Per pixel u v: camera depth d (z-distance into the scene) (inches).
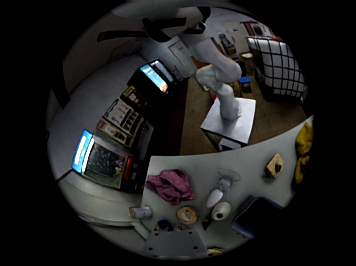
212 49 7.12
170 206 11.80
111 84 61.31
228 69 8.95
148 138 93.72
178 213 8.90
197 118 70.64
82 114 32.50
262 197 2.23
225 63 8.44
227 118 19.41
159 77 88.53
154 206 13.36
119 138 55.46
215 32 54.68
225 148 36.69
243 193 6.44
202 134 58.20
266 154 7.08
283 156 3.90
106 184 24.72
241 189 7.15
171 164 19.28
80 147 18.49
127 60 80.56
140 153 78.93
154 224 8.86
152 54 106.57
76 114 26.33
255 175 6.85
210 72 11.62
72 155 16.97
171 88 106.48
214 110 24.91
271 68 13.23
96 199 8.60
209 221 5.91
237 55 77.84
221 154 13.31
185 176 14.57
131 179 41.11
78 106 28.02
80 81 24.64
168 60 118.19
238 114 17.95
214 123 22.34
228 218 4.62
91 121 40.95
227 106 16.34
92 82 39.46
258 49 12.85
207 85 14.55
